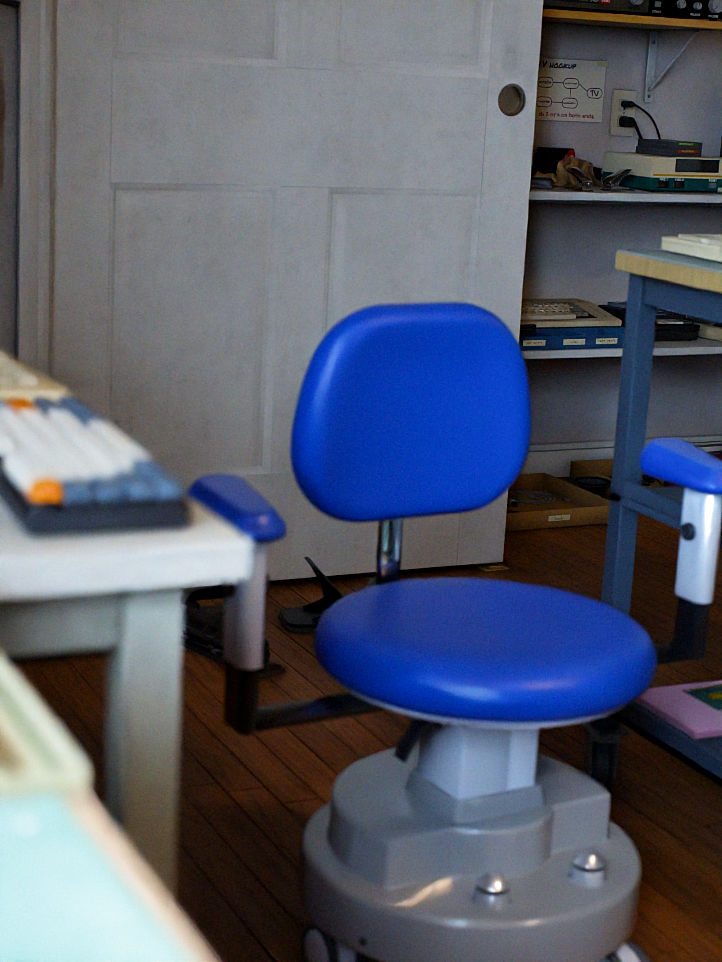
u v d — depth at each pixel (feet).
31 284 10.194
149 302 10.676
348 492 6.628
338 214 11.095
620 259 7.855
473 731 6.385
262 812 8.035
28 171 10.026
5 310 10.210
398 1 10.919
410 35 11.007
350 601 6.614
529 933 6.095
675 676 10.188
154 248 10.610
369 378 6.588
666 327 13.924
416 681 5.953
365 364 6.552
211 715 9.195
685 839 7.985
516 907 6.187
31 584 3.301
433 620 6.451
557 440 15.107
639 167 13.435
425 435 6.799
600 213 14.762
